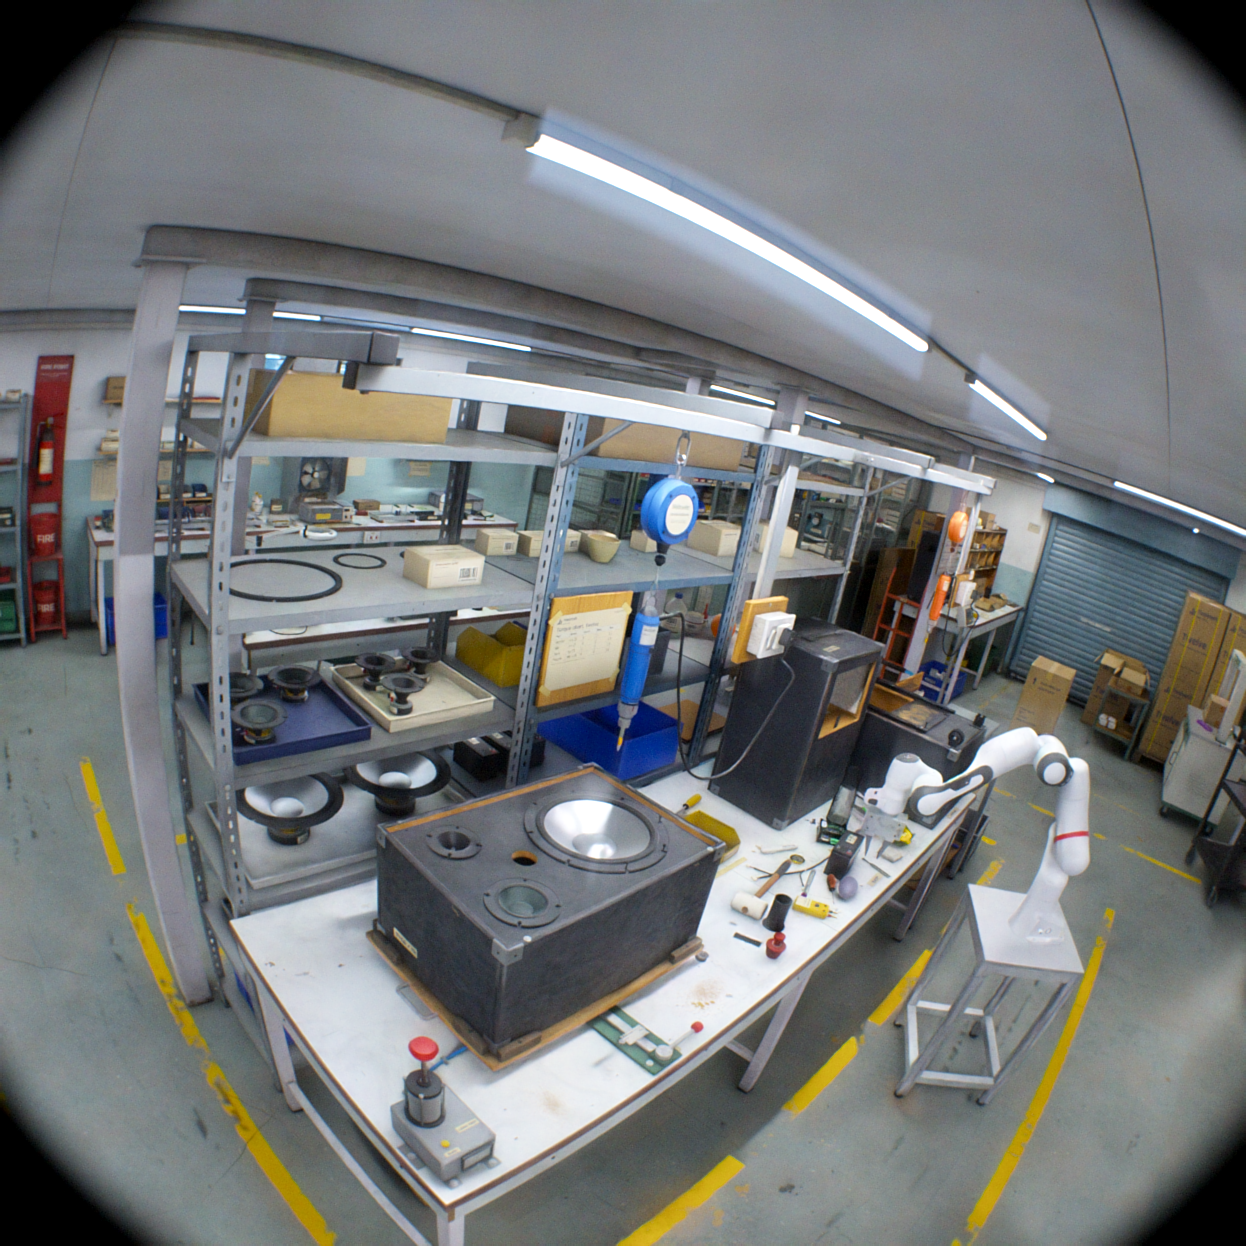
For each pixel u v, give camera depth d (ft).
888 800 6.821
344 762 5.069
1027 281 2.573
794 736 7.392
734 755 7.911
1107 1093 6.495
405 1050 3.928
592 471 25.531
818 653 7.199
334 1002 4.142
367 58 1.495
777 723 7.516
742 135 1.921
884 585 22.585
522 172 2.719
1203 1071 6.487
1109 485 14.498
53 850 7.199
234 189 2.995
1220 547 18.670
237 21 1.114
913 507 27.554
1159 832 14.315
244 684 5.298
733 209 2.829
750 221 2.948
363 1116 3.317
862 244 2.880
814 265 3.412
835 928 6.064
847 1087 6.958
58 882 6.721
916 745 8.199
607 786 5.634
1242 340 1.938
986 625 20.788
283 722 4.849
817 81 1.404
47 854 7.070
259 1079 5.447
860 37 1.114
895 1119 6.446
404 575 5.612
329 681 6.143
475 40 1.405
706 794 8.117
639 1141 5.958
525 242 4.364
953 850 11.353
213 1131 4.580
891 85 1.308
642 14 1.208
